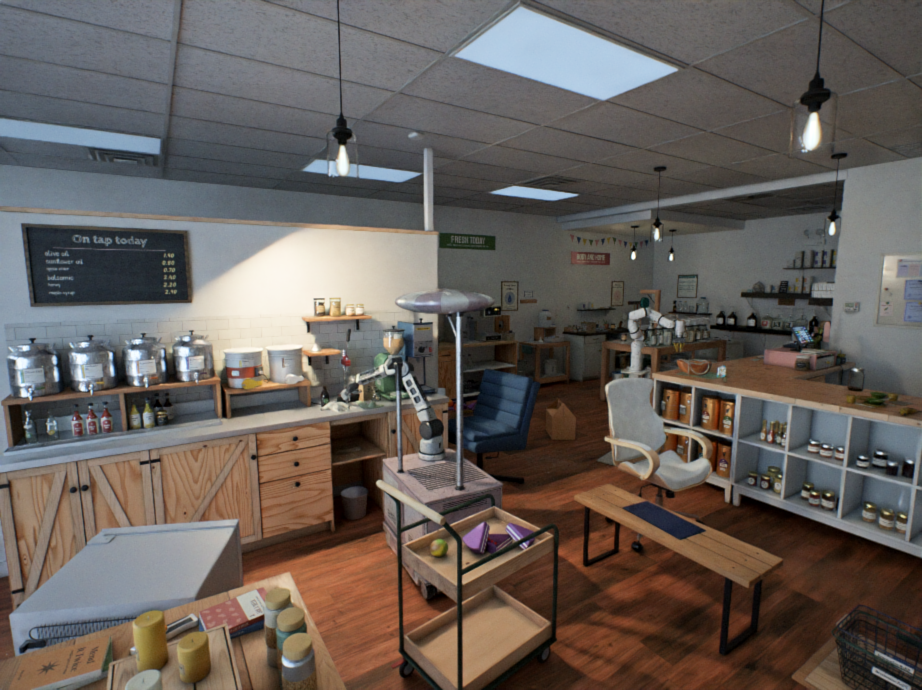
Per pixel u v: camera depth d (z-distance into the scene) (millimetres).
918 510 3024
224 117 3486
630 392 3673
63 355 3029
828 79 2851
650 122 3633
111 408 3197
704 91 3033
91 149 4248
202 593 1766
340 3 2068
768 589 2849
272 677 1279
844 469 3249
